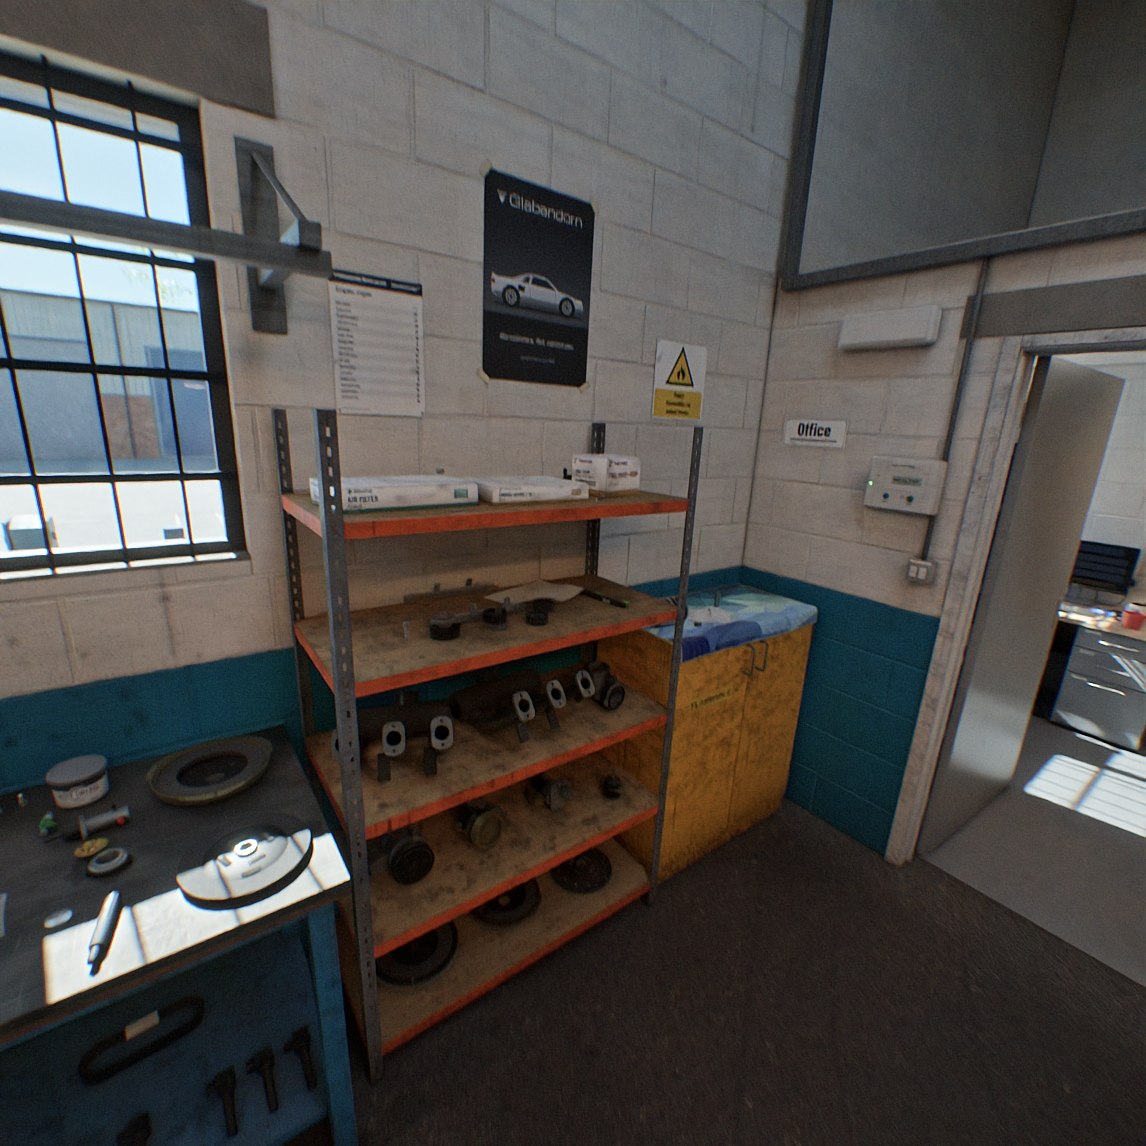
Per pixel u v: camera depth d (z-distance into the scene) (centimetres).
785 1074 159.6
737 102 213.5
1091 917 216.7
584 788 209.3
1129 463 370.4
